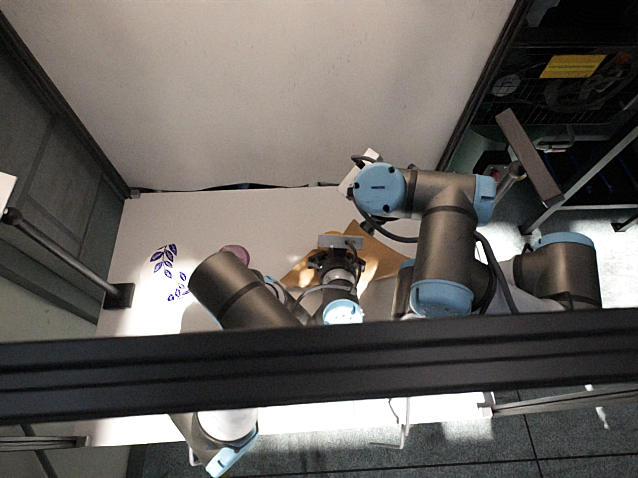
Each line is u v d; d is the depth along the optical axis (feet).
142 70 2.192
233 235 3.039
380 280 2.883
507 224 6.113
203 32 2.031
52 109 2.519
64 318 3.143
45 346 0.324
